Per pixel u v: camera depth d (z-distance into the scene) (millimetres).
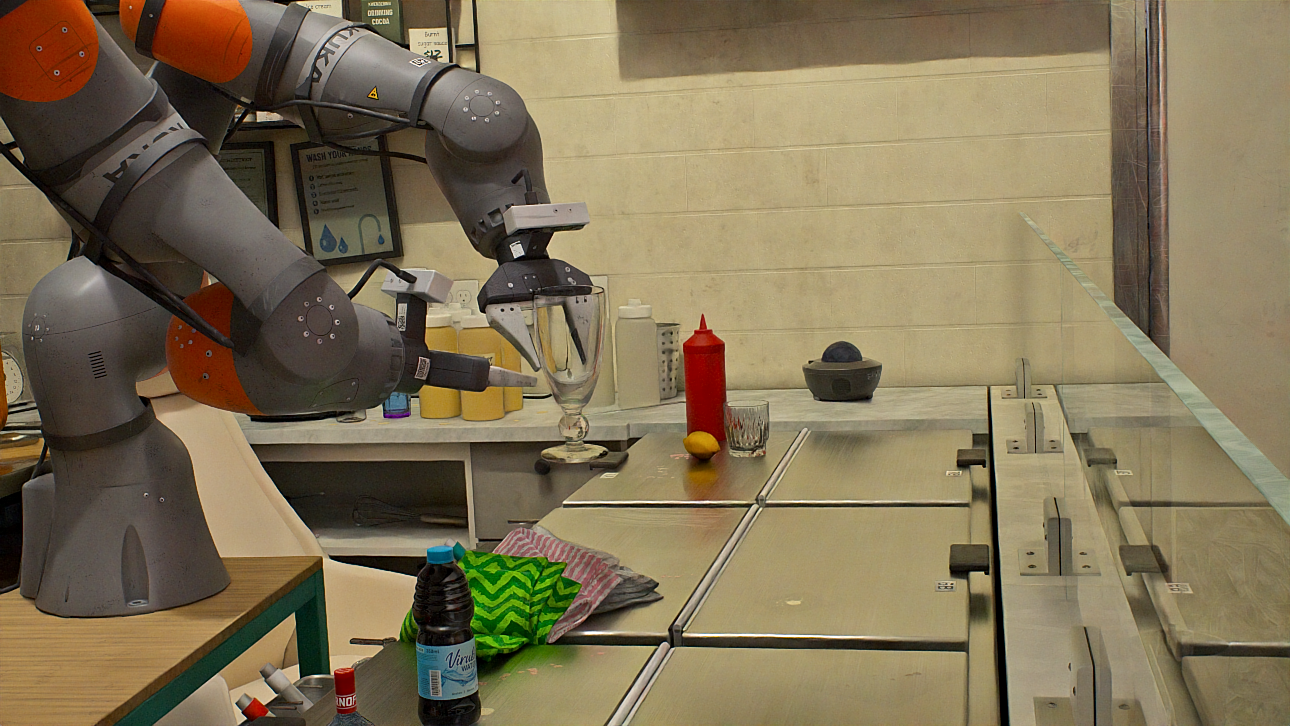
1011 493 2283
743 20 3437
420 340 1528
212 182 1370
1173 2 3318
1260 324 3357
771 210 3474
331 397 1442
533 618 1717
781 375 3512
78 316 1894
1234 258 3353
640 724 1429
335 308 1388
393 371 1472
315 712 1504
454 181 1735
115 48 1334
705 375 2913
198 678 1779
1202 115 3332
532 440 3140
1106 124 3305
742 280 3505
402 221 3654
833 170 3435
